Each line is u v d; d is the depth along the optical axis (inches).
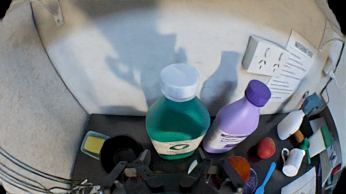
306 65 6.69
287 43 5.96
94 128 14.75
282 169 8.86
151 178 3.50
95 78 10.92
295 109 14.24
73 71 9.93
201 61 9.27
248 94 5.86
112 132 14.43
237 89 11.54
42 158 6.17
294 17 3.67
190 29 7.18
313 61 5.72
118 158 11.44
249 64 7.59
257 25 5.89
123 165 4.73
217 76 10.40
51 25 5.11
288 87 10.12
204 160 5.00
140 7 5.90
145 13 6.28
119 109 15.36
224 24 6.52
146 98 13.32
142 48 8.51
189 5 5.77
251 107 6.25
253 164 10.58
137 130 14.66
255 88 5.51
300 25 3.85
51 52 7.43
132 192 3.01
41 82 7.15
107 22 6.51
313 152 6.96
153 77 10.88
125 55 8.97
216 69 9.79
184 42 8.03
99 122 15.44
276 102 12.89
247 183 9.19
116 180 3.59
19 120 3.90
